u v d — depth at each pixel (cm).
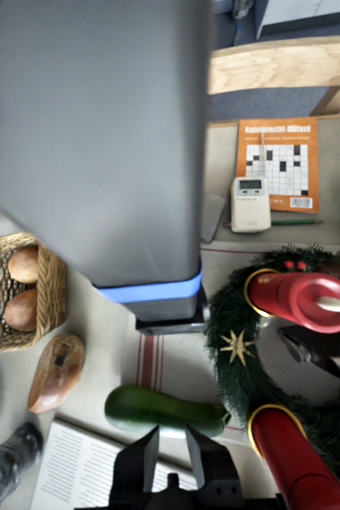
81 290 29.1
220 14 134.8
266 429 14.3
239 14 110.3
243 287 20.0
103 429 24.3
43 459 24.1
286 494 10.8
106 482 22.3
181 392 23.5
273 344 22.9
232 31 129.4
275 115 109.8
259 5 121.0
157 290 6.3
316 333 19.1
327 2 105.0
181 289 6.3
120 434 23.8
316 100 107.3
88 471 22.9
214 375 22.3
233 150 29.6
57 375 19.3
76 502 22.4
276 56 24.3
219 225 27.4
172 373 24.1
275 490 20.1
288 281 12.2
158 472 21.6
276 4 107.0
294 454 11.9
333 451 15.5
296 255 21.9
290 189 26.0
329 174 26.2
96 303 28.2
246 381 18.2
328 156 26.8
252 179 25.4
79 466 23.2
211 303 23.5
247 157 28.2
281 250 25.0
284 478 11.2
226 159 29.5
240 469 21.0
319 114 30.0
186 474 21.2
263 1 114.3
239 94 117.3
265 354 22.8
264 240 25.8
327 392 20.9
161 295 6.8
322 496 9.6
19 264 25.5
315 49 22.9
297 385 21.6
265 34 123.4
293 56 24.0
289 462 11.6
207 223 25.3
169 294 6.7
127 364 25.3
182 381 23.7
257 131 28.9
